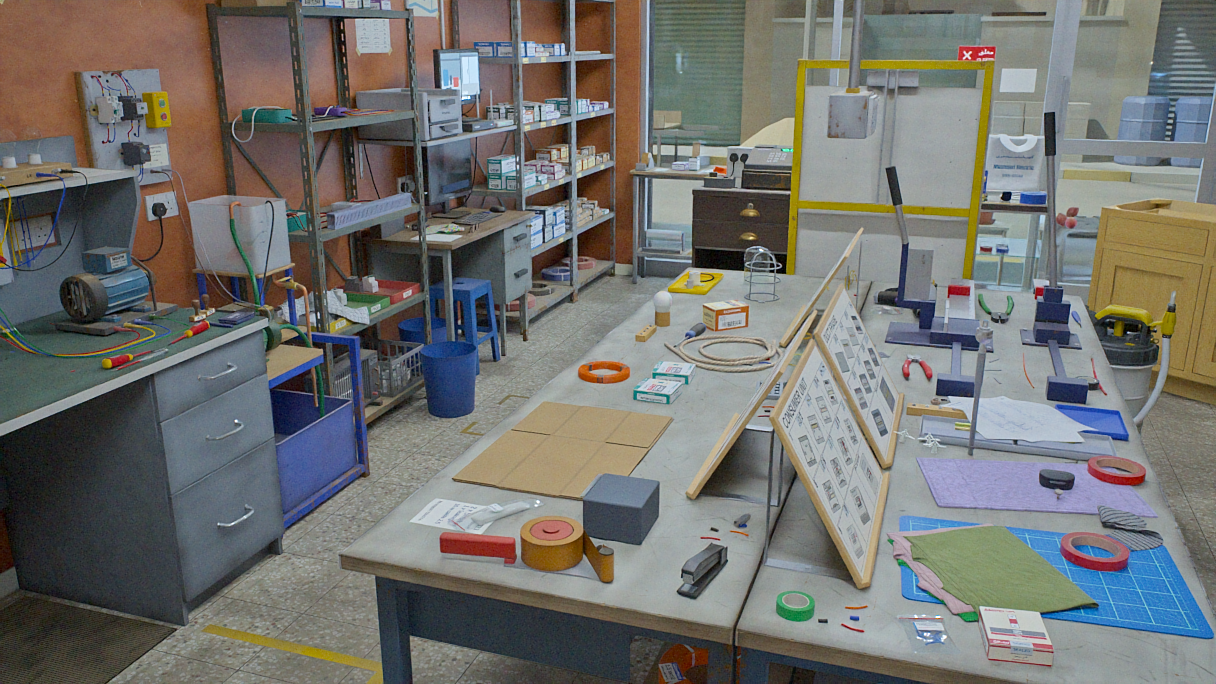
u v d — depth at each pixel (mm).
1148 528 1816
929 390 2528
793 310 3271
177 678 2730
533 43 5608
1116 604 1568
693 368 2619
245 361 3084
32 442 2962
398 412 4669
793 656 1491
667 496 1946
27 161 3036
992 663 1425
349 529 3557
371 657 2822
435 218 5354
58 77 3136
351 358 3831
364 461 3952
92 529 2983
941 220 3716
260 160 4084
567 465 2069
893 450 2118
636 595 1600
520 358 5453
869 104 2297
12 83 2987
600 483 1827
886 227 3789
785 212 5089
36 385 2513
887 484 1959
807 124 3778
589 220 6855
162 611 2984
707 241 5268
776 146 5374
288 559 3353
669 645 2543
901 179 3722
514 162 5825
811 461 1646
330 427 3747
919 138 3661
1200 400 4800
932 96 3606
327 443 3738
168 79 3570
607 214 7087
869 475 1917
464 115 5482
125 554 2966
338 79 4521
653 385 2483
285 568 3296
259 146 4070
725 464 2091
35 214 3081
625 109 7025
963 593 1577
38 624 2972
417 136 4474
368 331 4983
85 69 3230
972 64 3481
